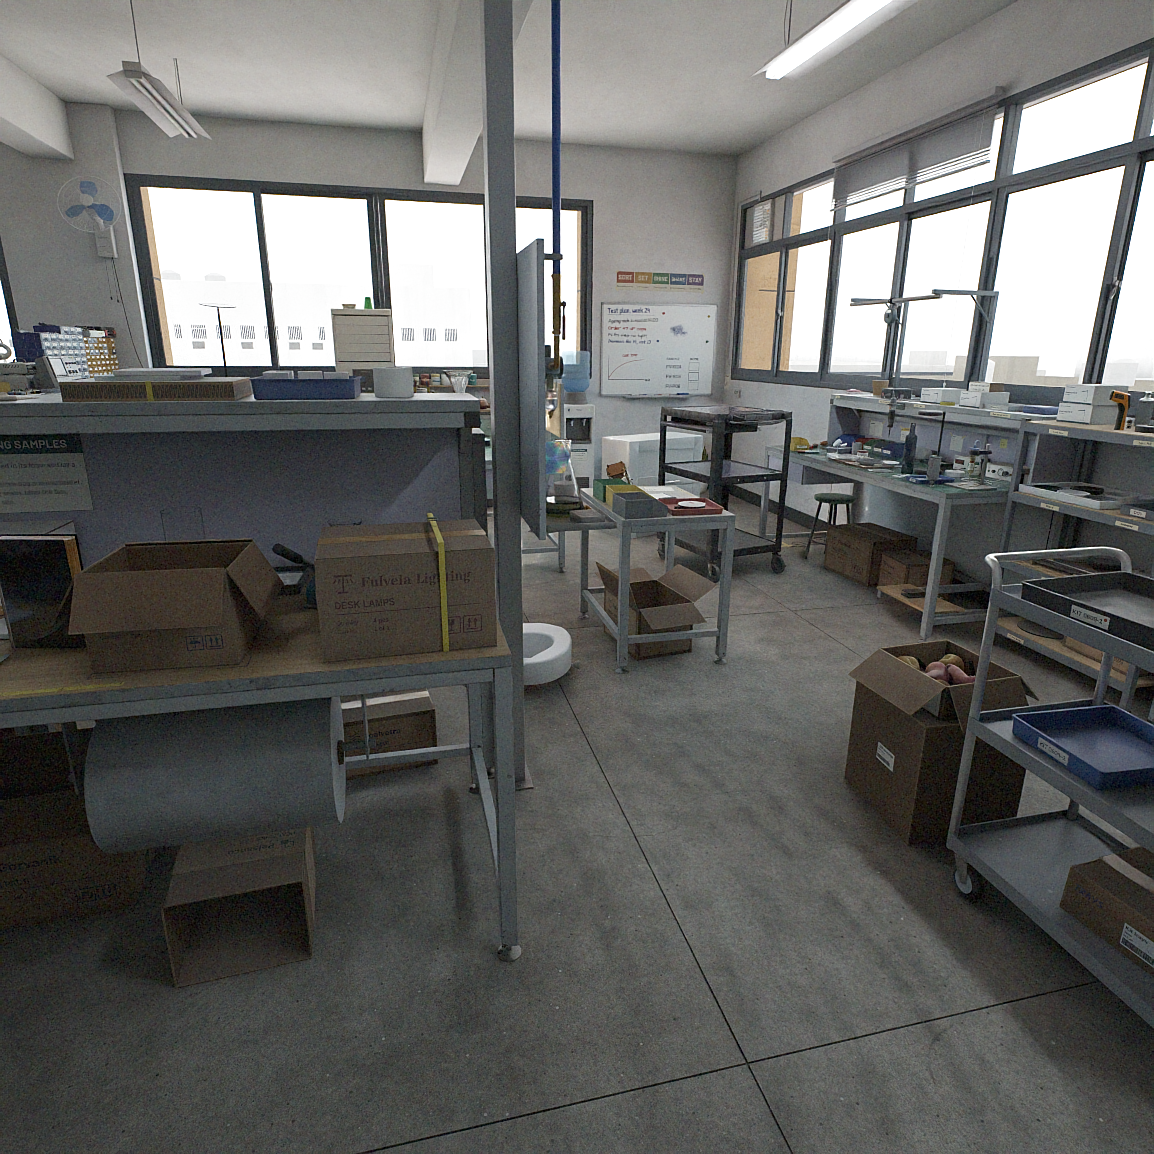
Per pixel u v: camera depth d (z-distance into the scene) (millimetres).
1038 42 3801
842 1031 1625
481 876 2092
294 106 5734
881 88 5004
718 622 3488
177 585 1431
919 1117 1444
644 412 7569
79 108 5698
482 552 1557
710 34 4359
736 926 1919
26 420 1660
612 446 5783
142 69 3944
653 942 1865
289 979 1746
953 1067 1546
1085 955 1629
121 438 1936
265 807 1675
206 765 1636
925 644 2447
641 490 3574
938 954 1836
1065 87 3745
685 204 7086
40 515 1941
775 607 4309
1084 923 1727
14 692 1390
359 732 2516
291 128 6155
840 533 4901
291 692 1491
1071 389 3405
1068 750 1709
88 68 4985
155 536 2022
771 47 4537
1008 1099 1481
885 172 4947
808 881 2084
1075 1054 1577
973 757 2184
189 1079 1506
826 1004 1692
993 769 2211
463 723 2944
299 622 1757
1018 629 3636
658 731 2896
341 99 5562
